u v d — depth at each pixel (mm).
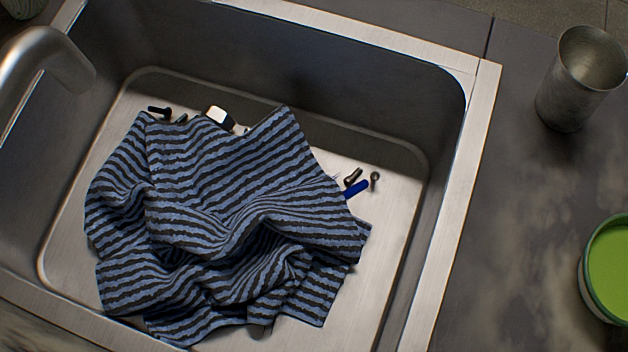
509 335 513
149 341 504
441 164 665
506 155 581
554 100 557
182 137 733
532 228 552
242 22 662
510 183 570
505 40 636
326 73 695
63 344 502
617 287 506
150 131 696
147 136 695
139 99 785
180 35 722
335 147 761
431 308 519
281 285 652
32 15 641
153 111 753
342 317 678
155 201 647
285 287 651
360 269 701
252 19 651
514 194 565
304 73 710
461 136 585
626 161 581
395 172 749
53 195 703
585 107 540
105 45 721
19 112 595
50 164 679
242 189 719
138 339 504
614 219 514
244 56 719
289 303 677
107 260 670
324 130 770
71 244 705
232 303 640
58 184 708
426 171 749
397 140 764
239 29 675
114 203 670
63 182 718
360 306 684
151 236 653
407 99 687
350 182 731
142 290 639
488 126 590
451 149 615
